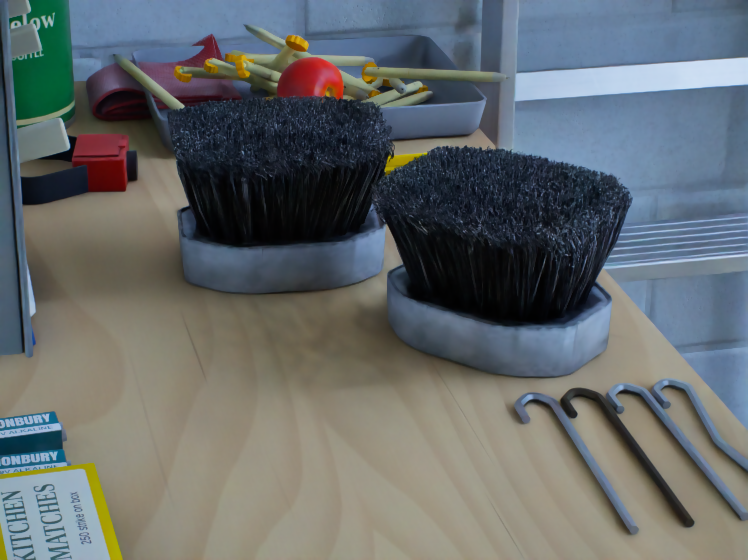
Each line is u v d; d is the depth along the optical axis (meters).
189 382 1.290
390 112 1.716
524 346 1.287
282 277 1.420
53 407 1.256
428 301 1.324
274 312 1.395
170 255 1.492
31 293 1.338
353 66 1.916
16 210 0.507
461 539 1.107
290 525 1.120
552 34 2.049
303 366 1.314
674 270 1.978
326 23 1.985
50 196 1.591
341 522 1.124
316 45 1.903
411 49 1.927
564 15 2.044
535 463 1.190
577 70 2.030
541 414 1.250
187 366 1.313
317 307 1.403
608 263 1.960
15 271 0.515
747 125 2.149
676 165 2.147
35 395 1.272
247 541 1.104
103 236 1.527
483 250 1.259
